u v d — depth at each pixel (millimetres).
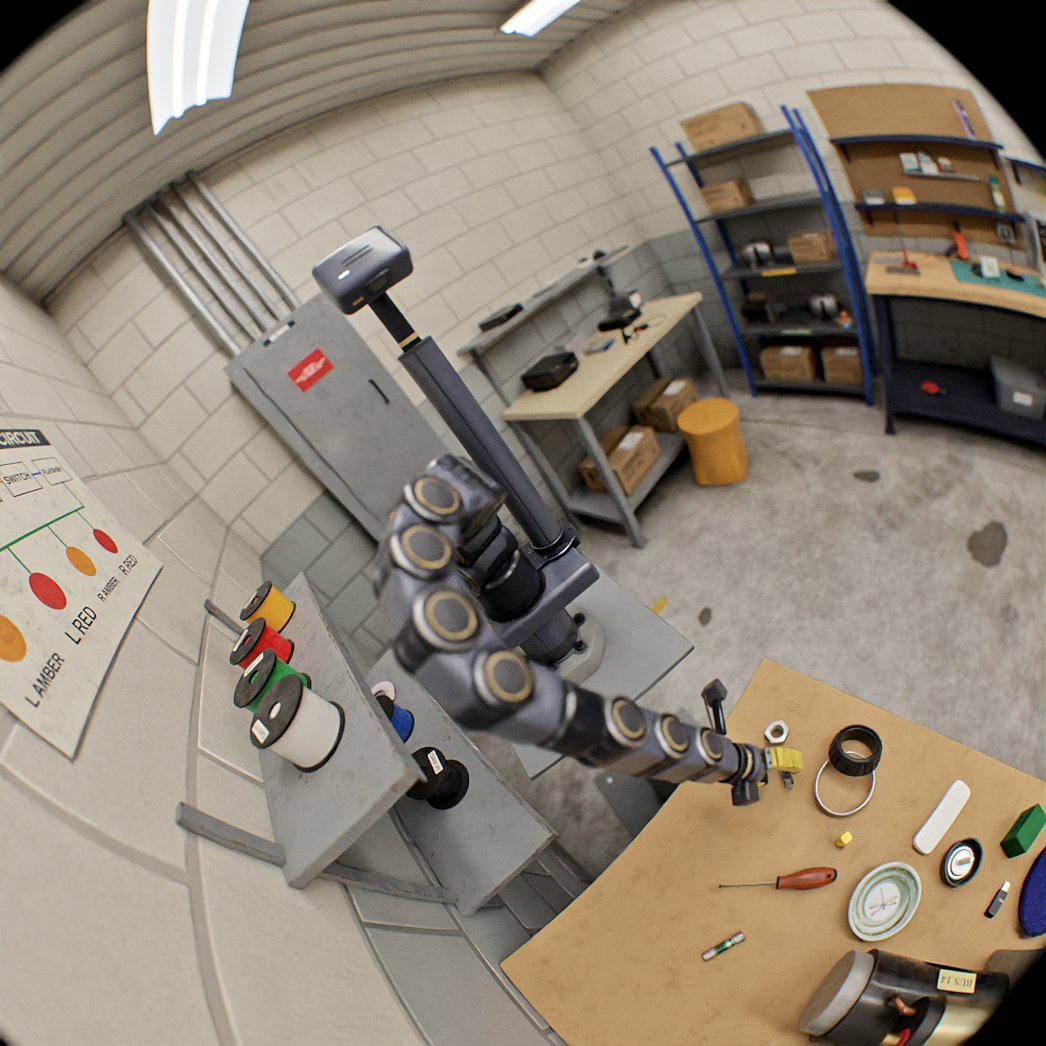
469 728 288
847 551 1403
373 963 282
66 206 550
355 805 351
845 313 1543
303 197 1340
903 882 189
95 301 1005
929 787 244
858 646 1144
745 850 359
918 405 1334
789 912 268
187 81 426
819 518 1599
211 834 285
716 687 415
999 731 527
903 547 1207
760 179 1445
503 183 1792
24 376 501
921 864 190
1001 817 131
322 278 363
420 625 262
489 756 1822
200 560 964
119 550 566
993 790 163
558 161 1904
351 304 386
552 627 642
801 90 715
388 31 709
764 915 284
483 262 1893
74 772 201
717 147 1233
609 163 2044
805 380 2066
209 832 284
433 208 1665
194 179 988
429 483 338
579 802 1434
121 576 517
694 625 1693
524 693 266
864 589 1252
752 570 1681
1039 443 710
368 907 373
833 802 328
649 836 446
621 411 2661
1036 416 659
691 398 2389
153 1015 77
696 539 2006
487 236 1856
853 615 1229
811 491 1719
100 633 372
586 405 1716
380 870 472
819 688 436
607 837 1269
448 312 1884
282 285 1388
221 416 1484
